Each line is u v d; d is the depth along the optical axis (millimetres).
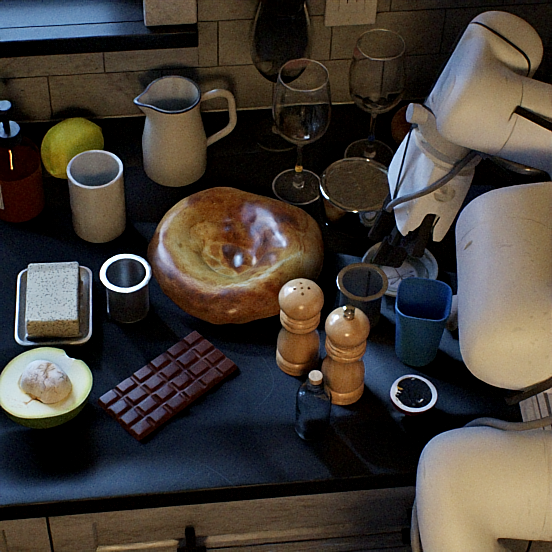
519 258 1095
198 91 1837
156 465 1604
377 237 1527
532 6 1930
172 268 1743
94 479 1590
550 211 1149
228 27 1898
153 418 1637
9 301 1762
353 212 1776
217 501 1604
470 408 1667
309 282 1624
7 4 1899
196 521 1686
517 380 1074
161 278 1746
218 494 1594
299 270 1747
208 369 1691
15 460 1605
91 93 1956
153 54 1918
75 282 1731
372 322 1729
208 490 1586
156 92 1861
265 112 2005
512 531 1073
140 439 1626
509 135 1244
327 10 1888
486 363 1070
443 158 1378
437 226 1422
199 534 1708
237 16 1886
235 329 1739
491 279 1088
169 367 1688
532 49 1293
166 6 1850
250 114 2002
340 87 2000
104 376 1687
